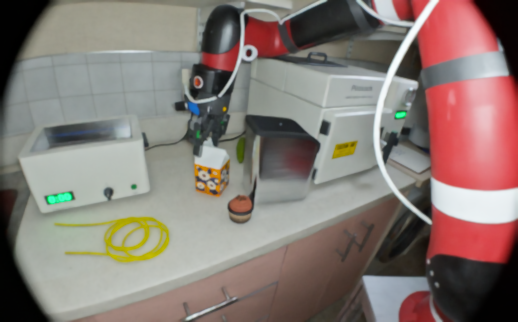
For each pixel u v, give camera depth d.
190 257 0.457
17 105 0.586
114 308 0.373
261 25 0.486
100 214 0.524
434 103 0.207
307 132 0.633
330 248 0.765
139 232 0.495
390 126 0.783
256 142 0.530
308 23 0.440
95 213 0.524
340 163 0.704
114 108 0.755
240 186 0.688
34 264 0.375
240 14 0.429
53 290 0.343
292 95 0.721
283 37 0.499
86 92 0.686
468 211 0.191
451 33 0.172
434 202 0.236
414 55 1.468
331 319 1.193
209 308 0.496
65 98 0.661
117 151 0.510
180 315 0.521
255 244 0.505
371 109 0.686
